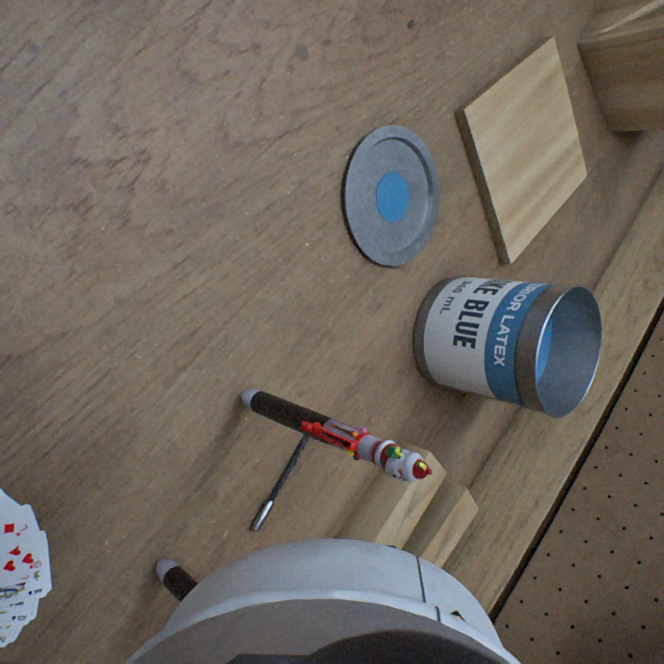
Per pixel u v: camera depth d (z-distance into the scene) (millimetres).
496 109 531
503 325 454
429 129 493
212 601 110
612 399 618
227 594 110
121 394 353
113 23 313
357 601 77
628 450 554
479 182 544
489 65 533
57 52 297
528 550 546
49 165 306
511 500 586
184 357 377
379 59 445
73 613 352
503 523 572
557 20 599
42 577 335
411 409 537
